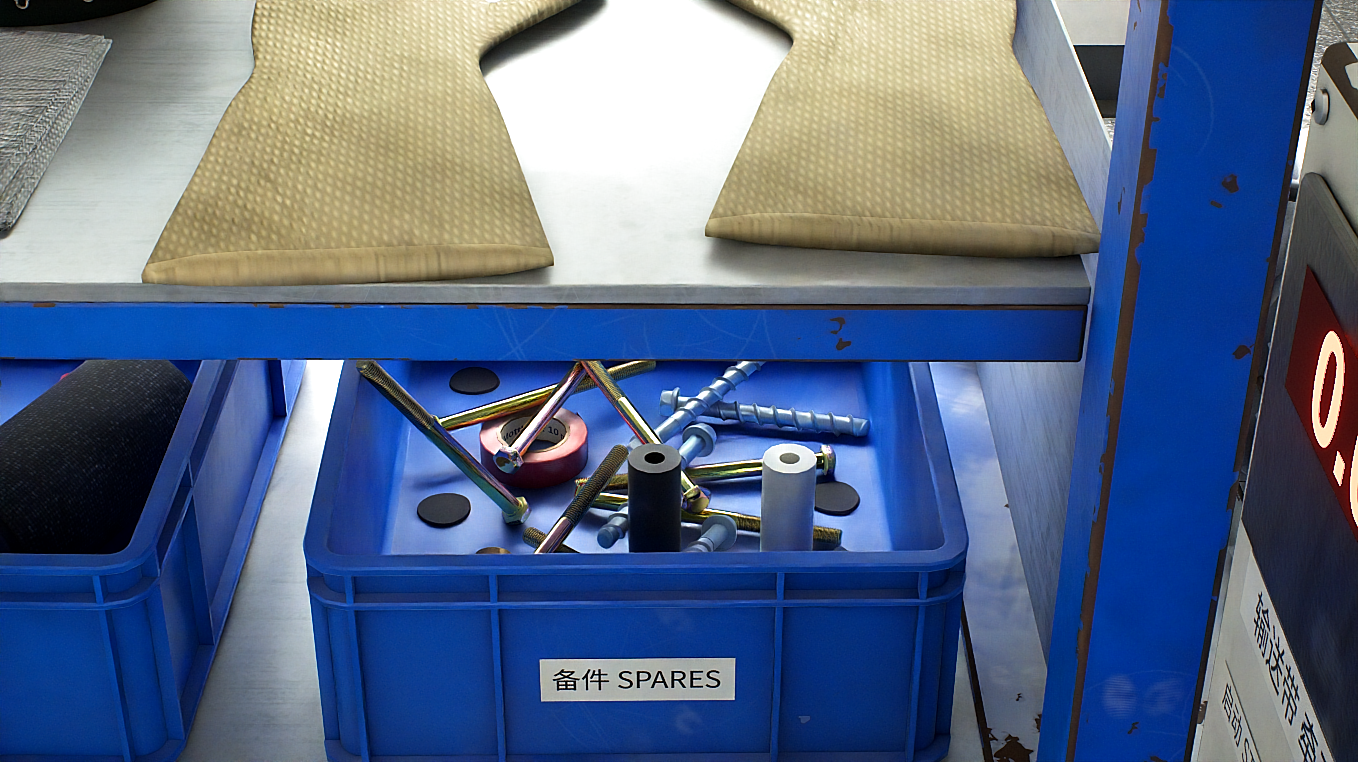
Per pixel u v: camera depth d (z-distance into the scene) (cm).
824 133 84.8
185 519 103.6
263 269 76.1
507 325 77.6
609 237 79.8
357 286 76.7
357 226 77.9
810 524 111.5
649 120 88.6
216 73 92.5
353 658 96.5
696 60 93.9
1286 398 40.1
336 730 101.3
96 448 109.2
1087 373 77.5
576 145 86.5
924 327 77.6
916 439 105.5
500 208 79.7
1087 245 77.8
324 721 101.0
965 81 89.1
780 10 96.6
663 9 98.9
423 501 118.4
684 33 96.5
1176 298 71.2
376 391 113.8
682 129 87.9
